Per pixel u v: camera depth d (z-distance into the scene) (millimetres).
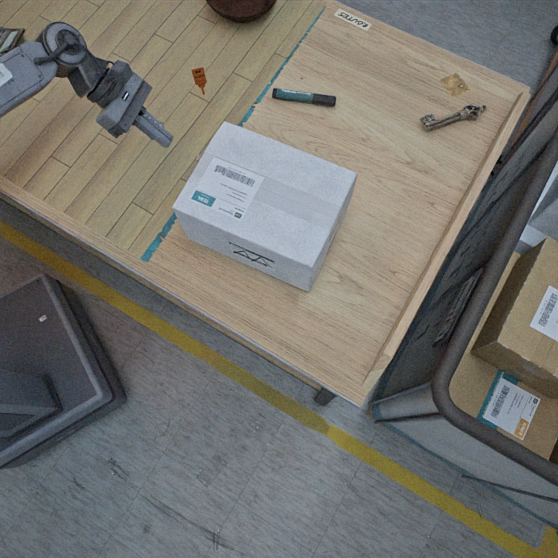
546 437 994
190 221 815
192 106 1020
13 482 1599
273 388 1682
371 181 961
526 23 2163
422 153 979
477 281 878
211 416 1655
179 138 996
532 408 1012
